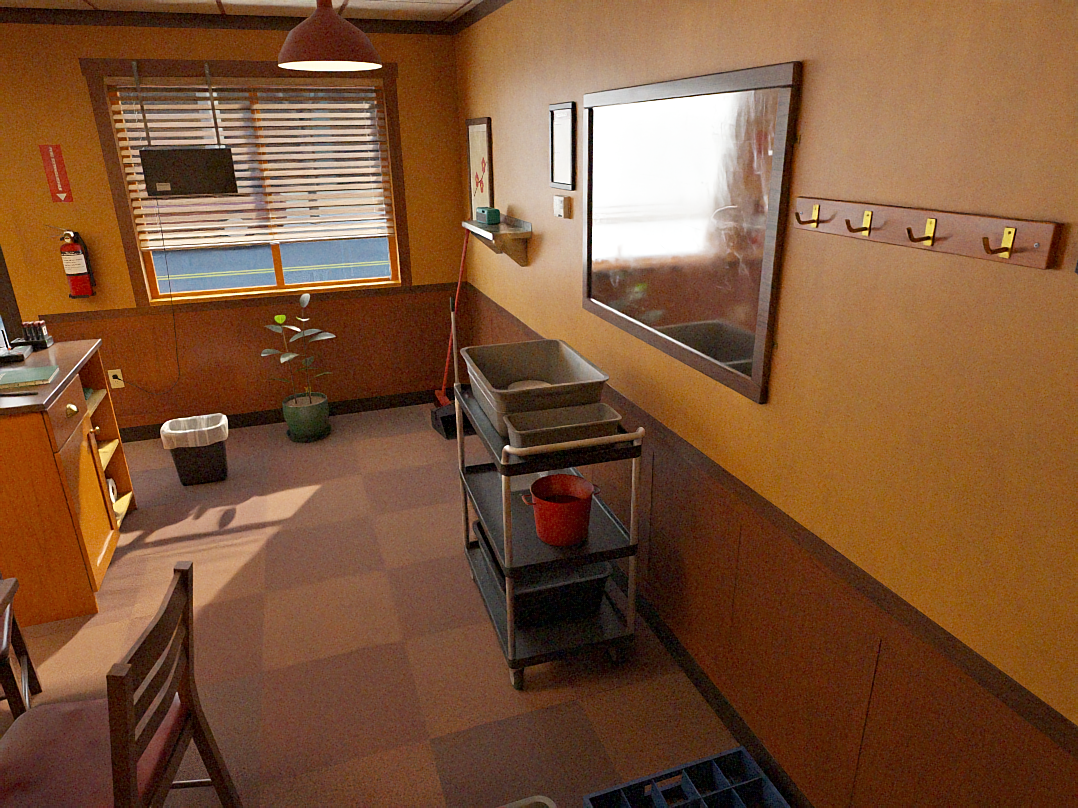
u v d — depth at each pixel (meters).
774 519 1.859
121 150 3.992
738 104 1.766
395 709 2.340
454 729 2.257
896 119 1.337
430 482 3.883
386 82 4.273
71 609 2.810
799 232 1.631
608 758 2.142
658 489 2.492
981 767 1.346
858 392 1.521
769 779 2.047
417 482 3.886
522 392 2.199
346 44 2.264
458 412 2.744
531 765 2.123
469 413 2.458
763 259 1.734
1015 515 1.212
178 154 4.026
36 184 3.882
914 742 1.500
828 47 1.474
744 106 1.745
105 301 4.177
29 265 3.995
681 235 2.104
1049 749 1.206
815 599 1.750
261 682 2.468
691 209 2.034
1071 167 1.053
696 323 2.089
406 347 4.861
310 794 2.041
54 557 2.723
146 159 3.984
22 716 1.728
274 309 4.497
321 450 4.309
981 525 1.277
